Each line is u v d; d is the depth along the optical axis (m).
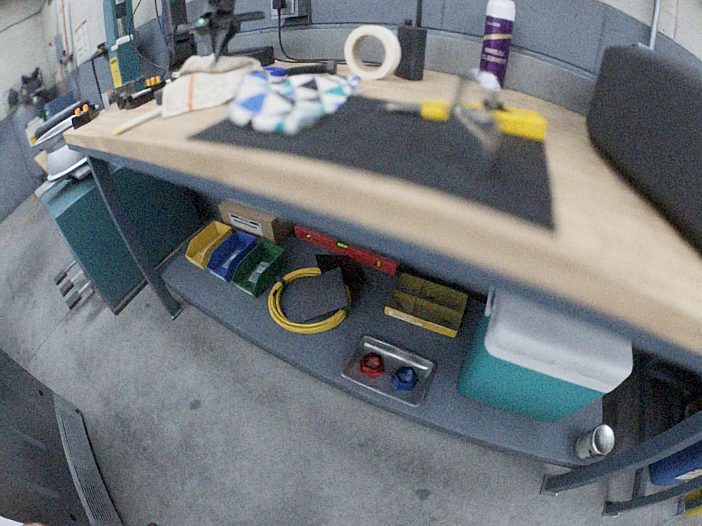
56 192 0.859
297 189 0.253
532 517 0.619
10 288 1.121
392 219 0.229
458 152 0.240
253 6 0.720
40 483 0.270
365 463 0.807
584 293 0.185
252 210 1.140
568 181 0.256
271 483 0.736
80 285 1.229
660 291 0.152
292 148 0.261
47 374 0.812
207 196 1.564
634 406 0.839
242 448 0.810
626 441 0.736
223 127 0.314
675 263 0.176
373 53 0.693
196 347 1.066
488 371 0.628
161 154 0.319
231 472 0.743
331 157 0.247
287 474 0.764
